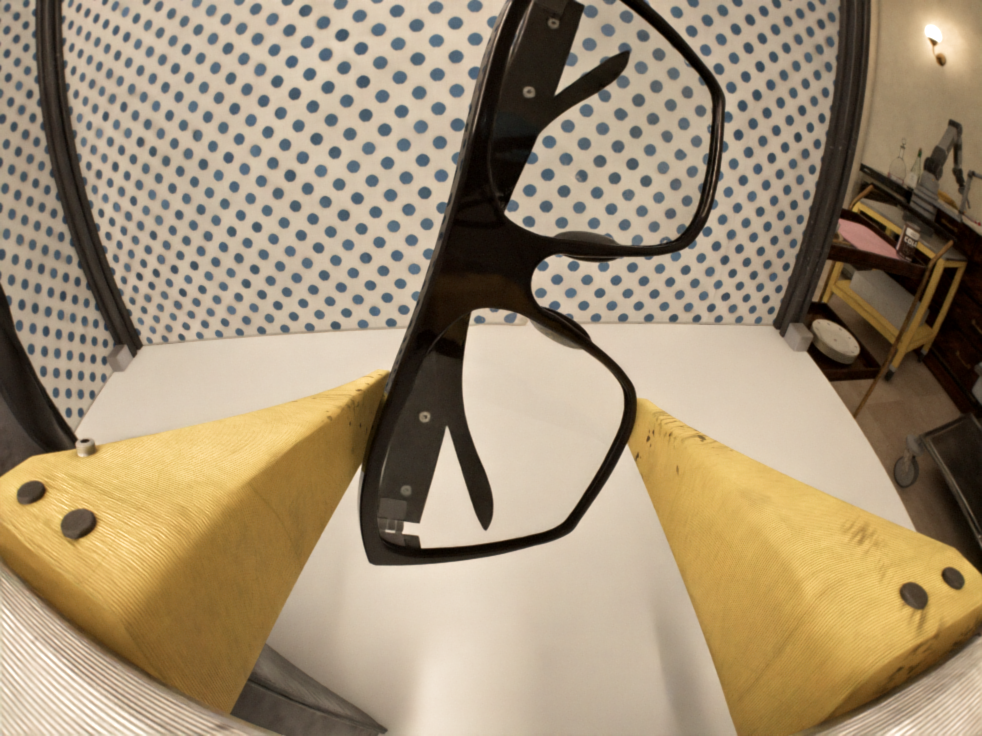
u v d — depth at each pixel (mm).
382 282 469
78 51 211
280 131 346
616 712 206
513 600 272
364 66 315
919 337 1395
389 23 289
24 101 186
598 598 270
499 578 285
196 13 239
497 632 254
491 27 298
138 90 277
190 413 401
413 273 464
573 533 311
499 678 229
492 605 269
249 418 61
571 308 501
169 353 483
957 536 810
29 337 286
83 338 389
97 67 237
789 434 375
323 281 463
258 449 51
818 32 256
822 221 387
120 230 381
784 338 497
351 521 318
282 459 52
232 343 495
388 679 226
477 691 222
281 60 298
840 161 333
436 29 297
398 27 292
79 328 380
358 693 216
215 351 483
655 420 89
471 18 291
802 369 452
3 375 63
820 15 240
